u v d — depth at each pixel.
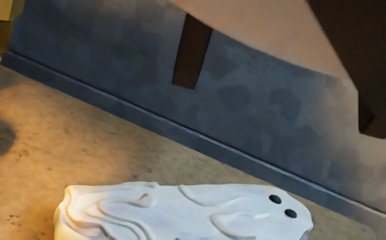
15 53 0.391
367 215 0.369
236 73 0.357
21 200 0.158
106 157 0.204
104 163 0.199
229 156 0.378
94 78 0.382
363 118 0.083
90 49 0.375
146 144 0.230
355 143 0.354
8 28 0.206
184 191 0.177
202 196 0.180
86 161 0.196
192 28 0.070
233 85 0.360
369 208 0.368
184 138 0.381
